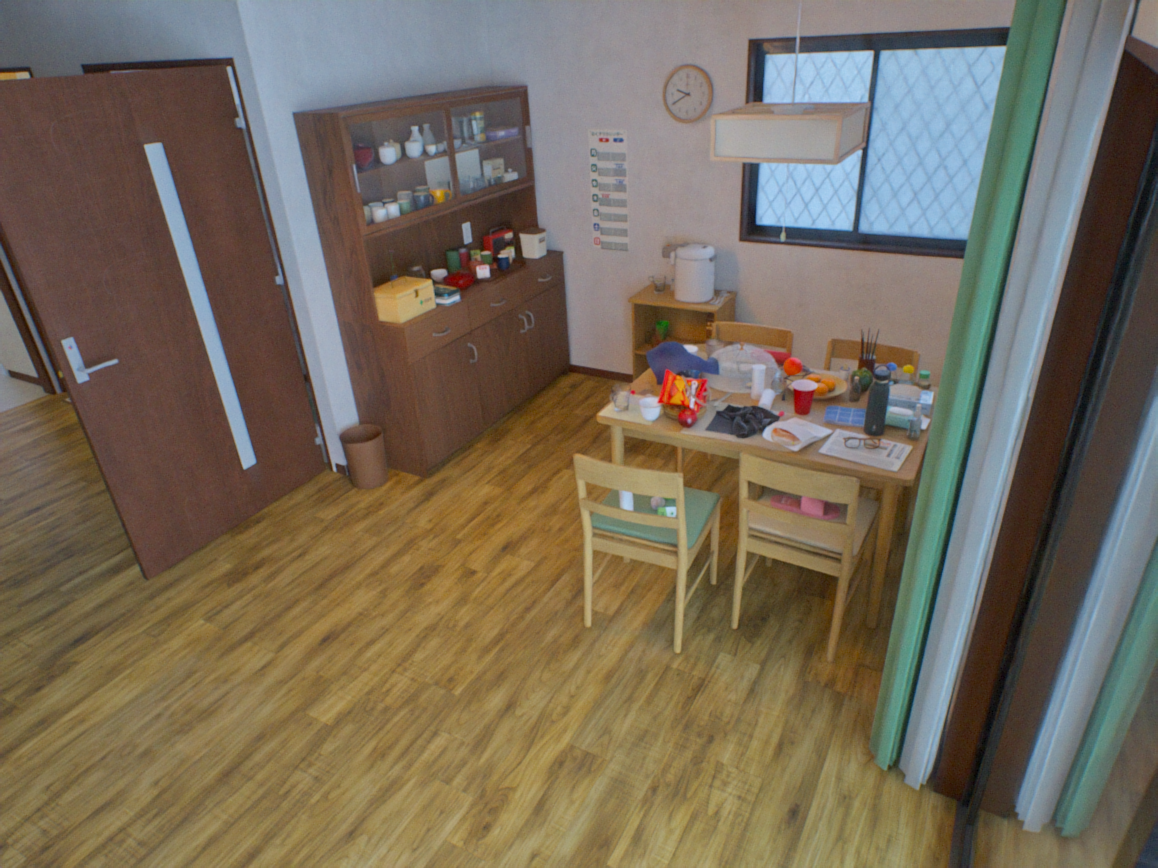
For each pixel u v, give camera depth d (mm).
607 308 4829
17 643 3031
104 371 3001
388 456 4097
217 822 2284
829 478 2391
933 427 1823
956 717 2103
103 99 2808
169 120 3034
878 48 3565
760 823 2196
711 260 4095
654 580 3186
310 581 3292
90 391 2969
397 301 3613
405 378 3758
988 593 1894
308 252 3584
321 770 2429
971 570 1848
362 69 3655
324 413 3954
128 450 3148
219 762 2476
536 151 4585
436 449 4010
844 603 2639
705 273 4116
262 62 3188
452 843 2188
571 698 2642
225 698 2720
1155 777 630
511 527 3581
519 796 2312
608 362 5010
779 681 2666
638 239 4511
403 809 2292
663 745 2451
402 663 2830
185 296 3237
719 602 3045
